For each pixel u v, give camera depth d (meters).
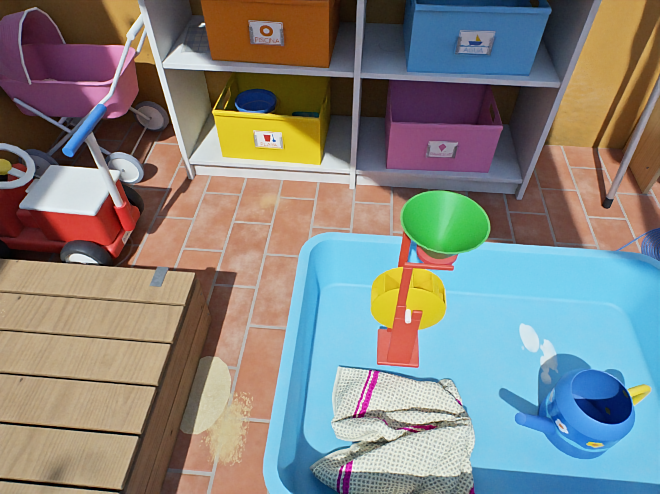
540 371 0.950
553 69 1.507
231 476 1.167
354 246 1.009
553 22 1.554
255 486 1.152
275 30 1.429
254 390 1.310
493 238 1.679
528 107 1.740
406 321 0.794
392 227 1.711
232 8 1.400
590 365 0.959
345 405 0.878
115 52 1.766
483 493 0.805
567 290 1.042
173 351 1.162
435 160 1.738
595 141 1.996
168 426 1.158
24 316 1.183
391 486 0.775
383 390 0.898
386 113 1.884
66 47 1.762
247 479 1.162
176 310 1.197
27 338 1.143
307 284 0.948
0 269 1.278
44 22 1.685
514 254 0.987
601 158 1.971
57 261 1.601
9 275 1.265
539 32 1.380
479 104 1.880
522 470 0.829
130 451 0.975
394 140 1.682
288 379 0.797
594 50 1.719
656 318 0.949
